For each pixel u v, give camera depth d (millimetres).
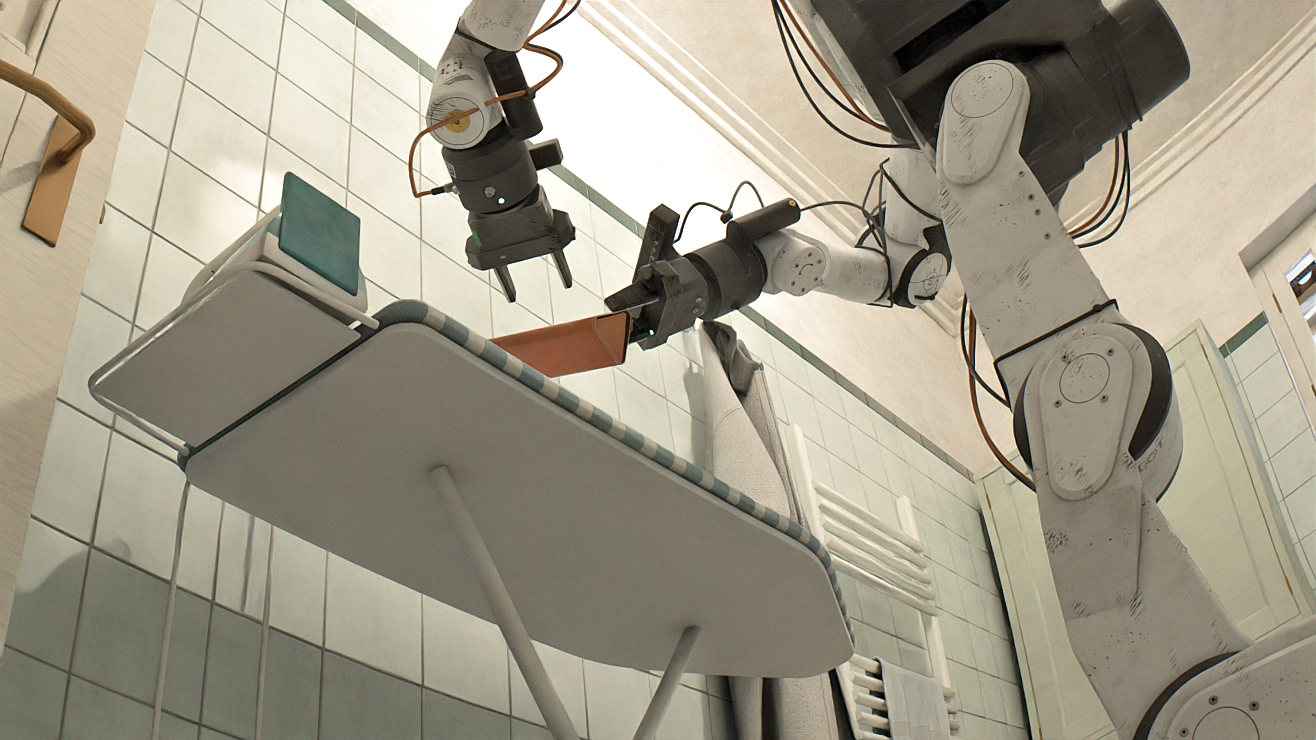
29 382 1023
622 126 2885
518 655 1107
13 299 1069
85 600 1135
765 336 2707
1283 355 2745
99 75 1351
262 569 1324
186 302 1100
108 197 1547
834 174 3524
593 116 2801
